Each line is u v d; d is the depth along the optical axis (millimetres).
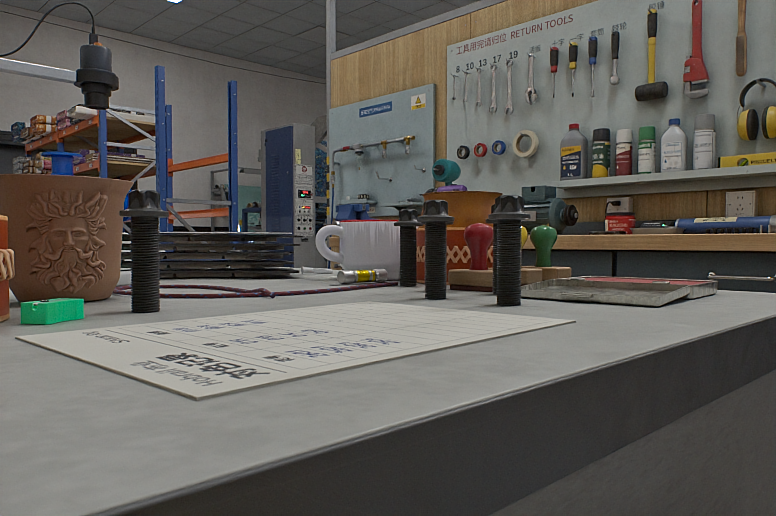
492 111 2753
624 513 237
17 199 388
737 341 296
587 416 195
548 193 2334
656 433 256
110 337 254
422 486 141
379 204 3304
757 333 318
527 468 171
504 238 389
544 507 197
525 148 2633
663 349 236
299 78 11064
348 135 3476
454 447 149
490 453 159
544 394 177
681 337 261
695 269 1518
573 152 2389
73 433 130
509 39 2680
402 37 3179
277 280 647
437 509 145
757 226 1816
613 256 1679
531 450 173
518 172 2661
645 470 249
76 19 8405
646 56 2251
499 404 161
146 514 97
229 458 115
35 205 385
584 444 194
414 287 548
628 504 239
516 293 391
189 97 9623
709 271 1495
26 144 6338
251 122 10401
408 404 153
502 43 2707
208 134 9861
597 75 2390
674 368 243
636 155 2286
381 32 8924
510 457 166
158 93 4025
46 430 132
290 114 10947
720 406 310
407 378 183
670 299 393
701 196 2145
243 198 9791
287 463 115
